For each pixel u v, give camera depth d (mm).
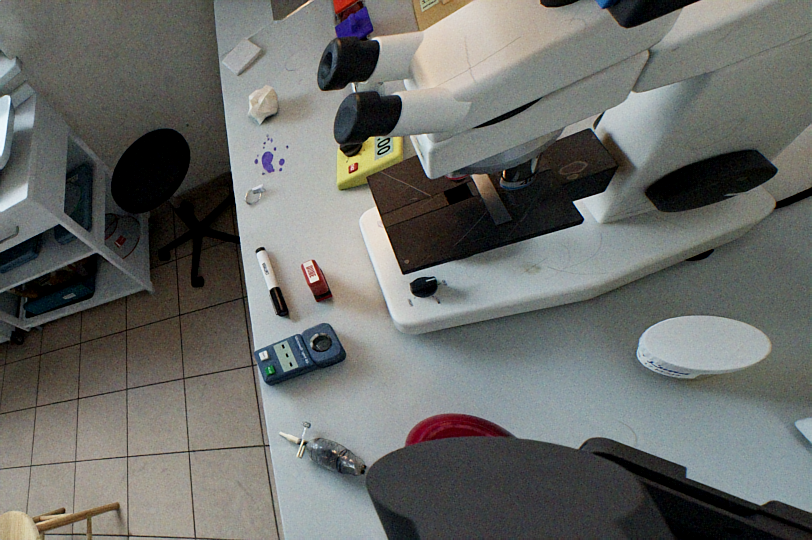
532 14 317
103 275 2122
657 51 325
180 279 1981
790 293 459
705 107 369
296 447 624
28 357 2441
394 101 328
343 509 570
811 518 180
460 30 340
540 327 526
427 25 727
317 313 669
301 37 872
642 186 441
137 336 2020
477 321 547
